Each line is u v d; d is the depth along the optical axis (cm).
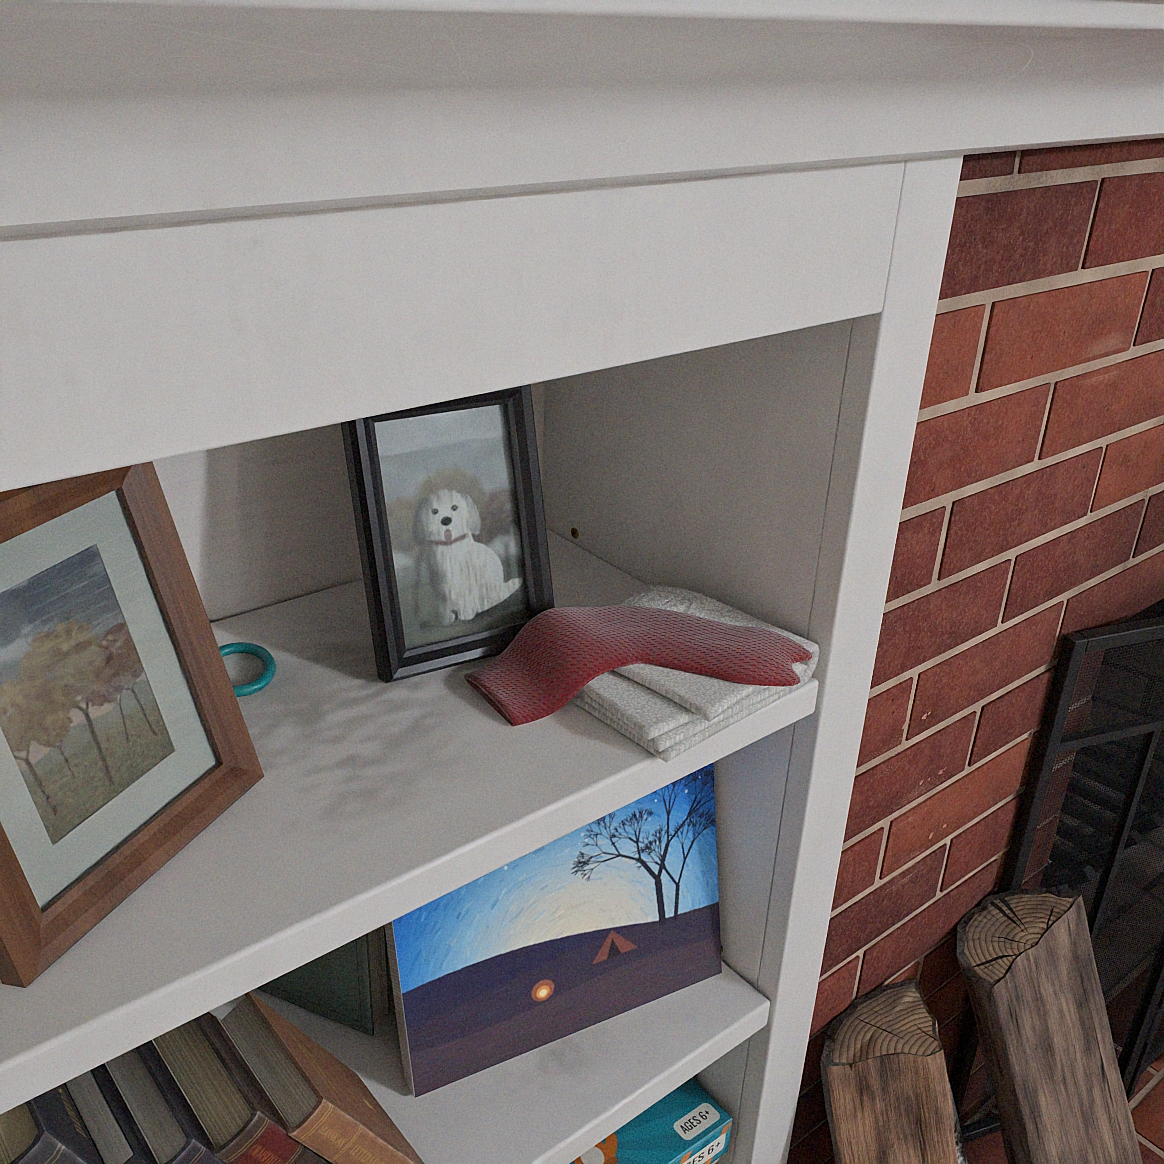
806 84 47.0
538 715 67.0
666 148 45.5
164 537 55.1
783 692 70.0
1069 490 88.4
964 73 51.7
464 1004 76.2
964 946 103.8
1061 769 109.5
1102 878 114.8
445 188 40.2
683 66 39.9
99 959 49.8
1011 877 108.1
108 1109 56.7
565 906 78.4
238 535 75.4
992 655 90.7
